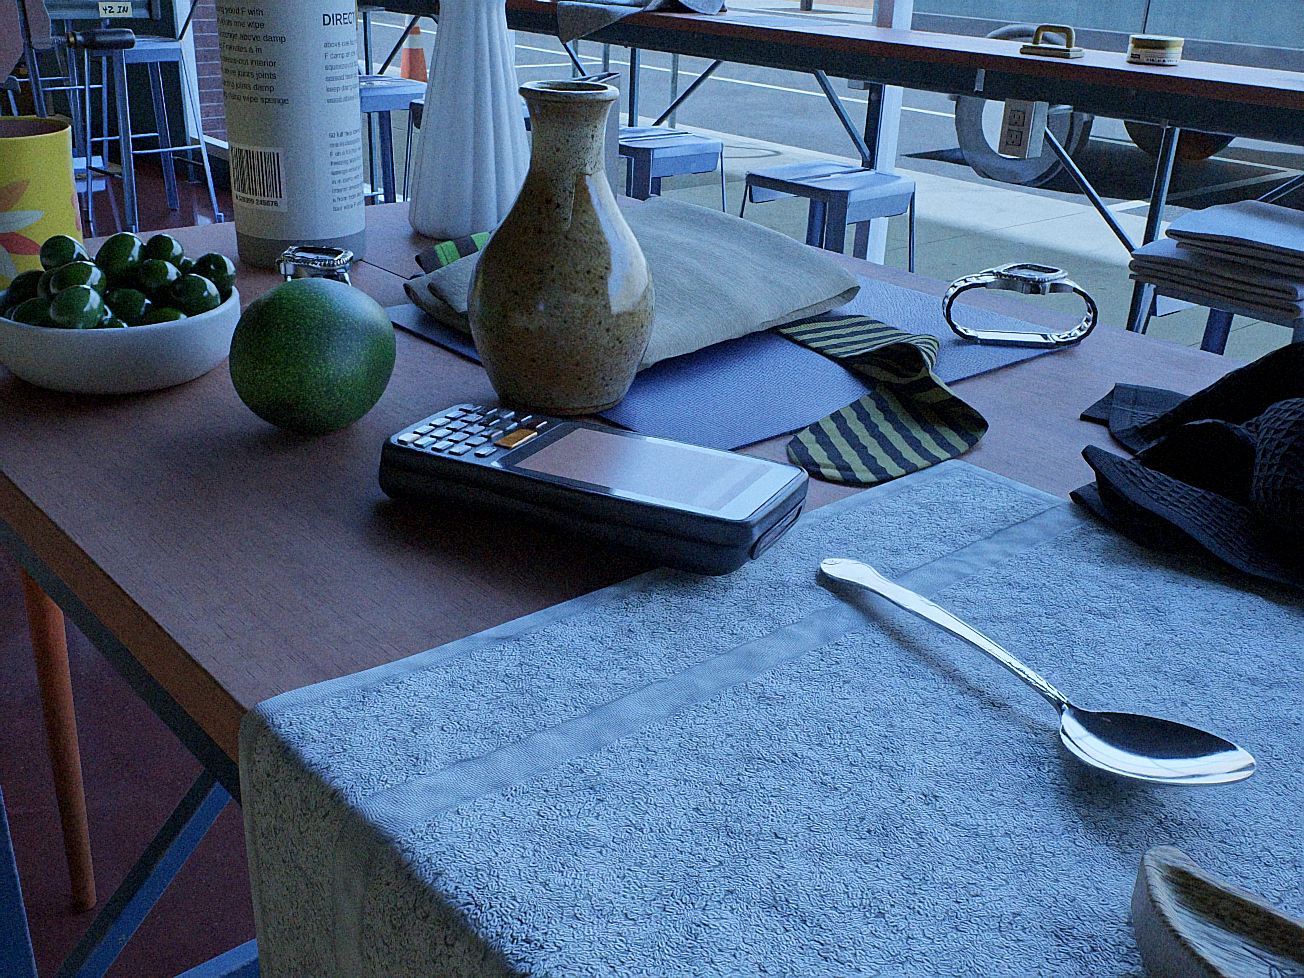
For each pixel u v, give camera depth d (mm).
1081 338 766
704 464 509
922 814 354
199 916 1806
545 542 507
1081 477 590
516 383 621
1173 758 374
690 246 804
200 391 647
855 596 468
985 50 2712
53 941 1752
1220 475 564
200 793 1070
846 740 384
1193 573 496
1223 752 366
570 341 600
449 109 932
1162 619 461
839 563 485
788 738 384
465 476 510
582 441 532
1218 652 441
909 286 895
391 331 611
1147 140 8525
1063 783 369
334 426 583
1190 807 361
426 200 957
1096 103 2545
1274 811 361
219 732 415
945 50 2720
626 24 3494
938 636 443
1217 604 473
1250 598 478
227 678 409
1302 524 492
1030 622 455
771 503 474
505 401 639
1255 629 457
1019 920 317
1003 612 461
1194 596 478
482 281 610
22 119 778
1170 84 2381
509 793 354
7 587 2638
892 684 414
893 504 544
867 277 913
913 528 523
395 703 392
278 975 403
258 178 839
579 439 534
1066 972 302
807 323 780
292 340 558
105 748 2154
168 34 6438
